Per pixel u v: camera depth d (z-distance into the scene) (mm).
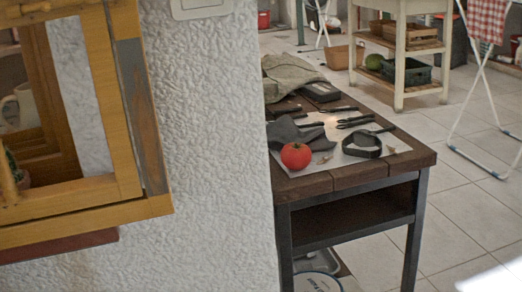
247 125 664
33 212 552
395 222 896
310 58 4756
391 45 3110
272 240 766
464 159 2460
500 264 1649
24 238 562
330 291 1104
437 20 3948
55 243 612
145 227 682
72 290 689
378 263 1753
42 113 700
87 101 579
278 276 805
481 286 1558
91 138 600
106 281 700
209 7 550
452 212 2011
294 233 921
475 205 2039
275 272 797
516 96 3310
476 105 3193
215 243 733
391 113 3172
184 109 624
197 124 640
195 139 648
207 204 698
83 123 588
